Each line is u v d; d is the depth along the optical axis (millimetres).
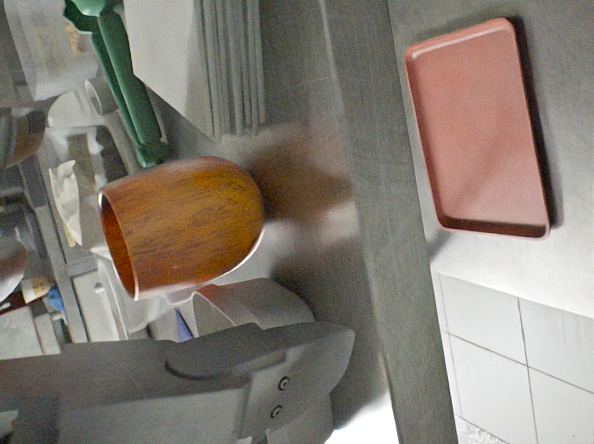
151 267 266
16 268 204
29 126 190
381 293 250
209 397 108
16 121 182
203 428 109
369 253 245
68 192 538
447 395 282
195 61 260
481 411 1617
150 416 102
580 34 797
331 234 264
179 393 105
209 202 281
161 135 431
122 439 100
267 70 275
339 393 301
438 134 1084
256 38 269
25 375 99
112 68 442
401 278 258
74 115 669
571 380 1313
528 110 878
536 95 882
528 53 875
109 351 112
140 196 270
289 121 270
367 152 242
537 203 932
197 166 293
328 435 312
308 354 136
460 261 1131
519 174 947
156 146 430
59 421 93
